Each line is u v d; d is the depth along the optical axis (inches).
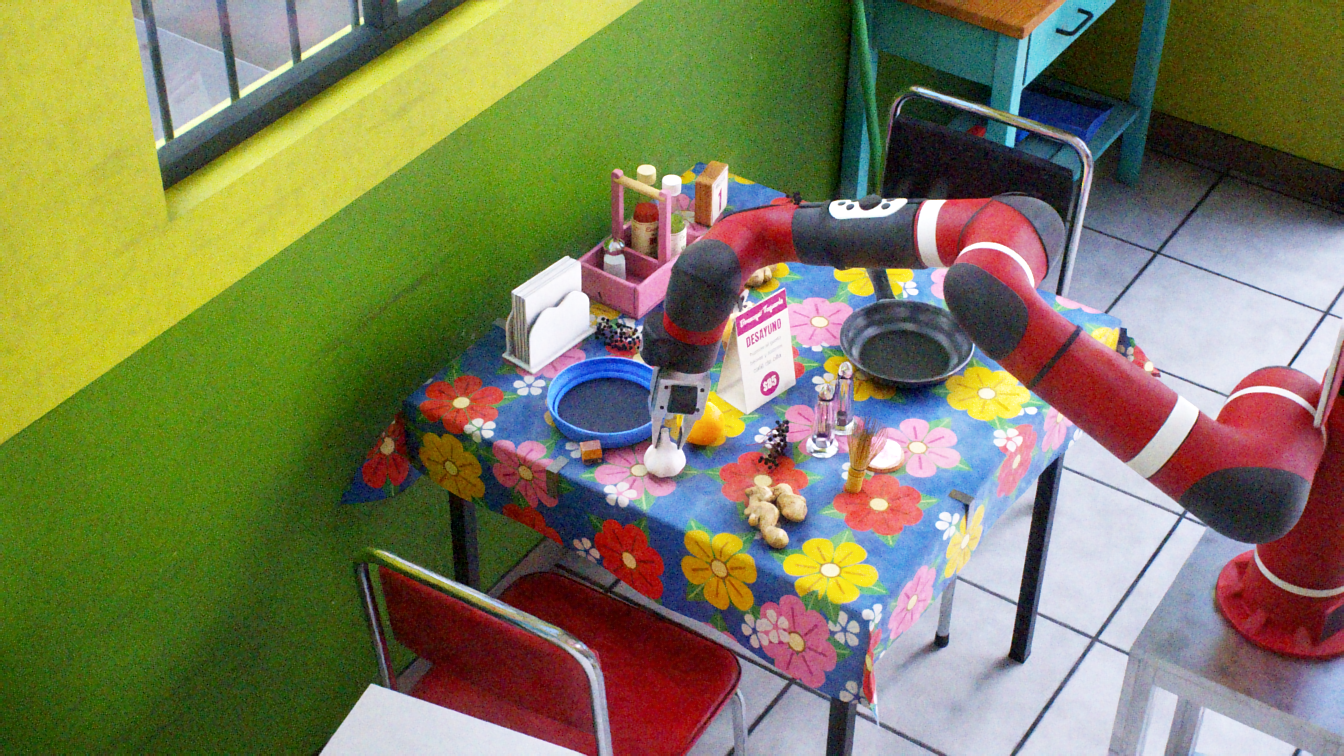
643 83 136.75
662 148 142.27
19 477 99.47
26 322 96.08
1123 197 190.19
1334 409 99.87
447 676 117.92
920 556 109.58
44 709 107.52
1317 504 103.07
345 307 117.25
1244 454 96.03
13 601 102.38
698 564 111.49
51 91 92.11
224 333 108.80
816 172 165.63
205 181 104.90
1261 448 96.47
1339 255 183.35
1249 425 97.95
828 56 159.58
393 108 114.28
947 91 183.23
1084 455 161.42
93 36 93.05
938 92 140.61
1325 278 180.56
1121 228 186.21
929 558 110.46
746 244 107.59
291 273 111.82
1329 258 182.97
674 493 113.19
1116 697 141.45
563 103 129.15
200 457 110.94
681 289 105.48
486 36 119.38
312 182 110.53
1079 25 158.12
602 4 128.86
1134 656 107.35
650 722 115.36
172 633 114.61
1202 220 187.41
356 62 113.50
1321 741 103.48
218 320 107.98
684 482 113.92
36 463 100.13
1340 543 103.88
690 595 113.14
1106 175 193.08
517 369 121.59
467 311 128.50
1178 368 170.25
